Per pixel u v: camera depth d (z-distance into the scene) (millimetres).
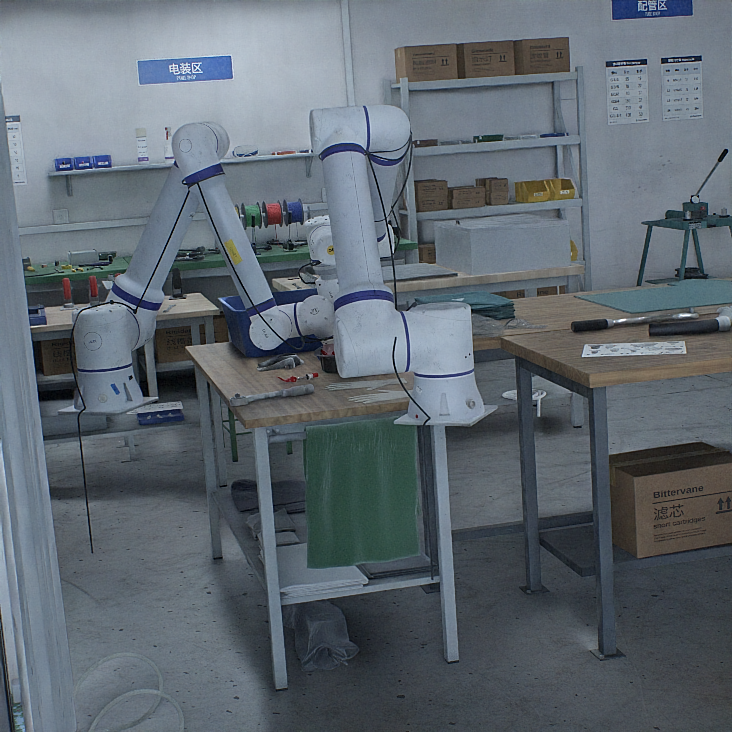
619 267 9794
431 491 4749
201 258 8327
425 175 9361
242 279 4065
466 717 3802
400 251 8588
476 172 9442
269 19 8960
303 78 9069
